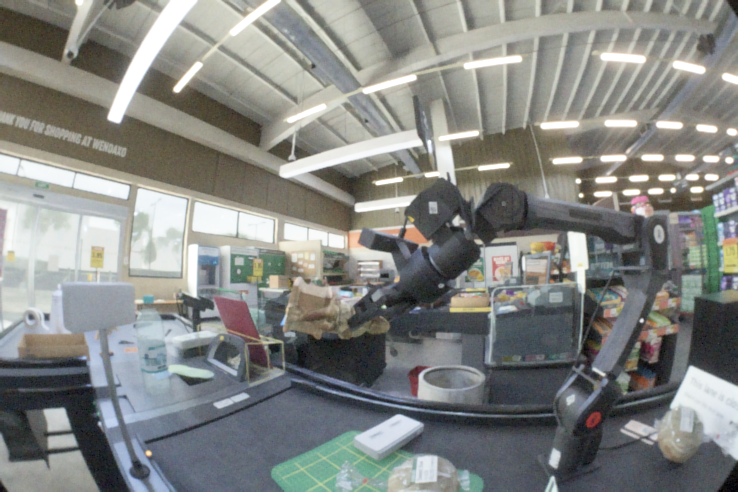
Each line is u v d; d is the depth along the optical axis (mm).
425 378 1413
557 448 220
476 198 9755
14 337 271
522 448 296
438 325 1910
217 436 351
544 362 1007
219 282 5642
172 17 644
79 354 430
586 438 192
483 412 443
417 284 319
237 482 240
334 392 587
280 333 2153
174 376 570
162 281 4484
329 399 586
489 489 222
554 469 206
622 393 179
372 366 2367
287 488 248
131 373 494
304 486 258
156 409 373
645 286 206
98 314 194
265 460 312
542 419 350
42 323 480
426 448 362
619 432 212
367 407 538
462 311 1836
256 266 4201
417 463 250
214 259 5392
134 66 833
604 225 241
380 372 2581
